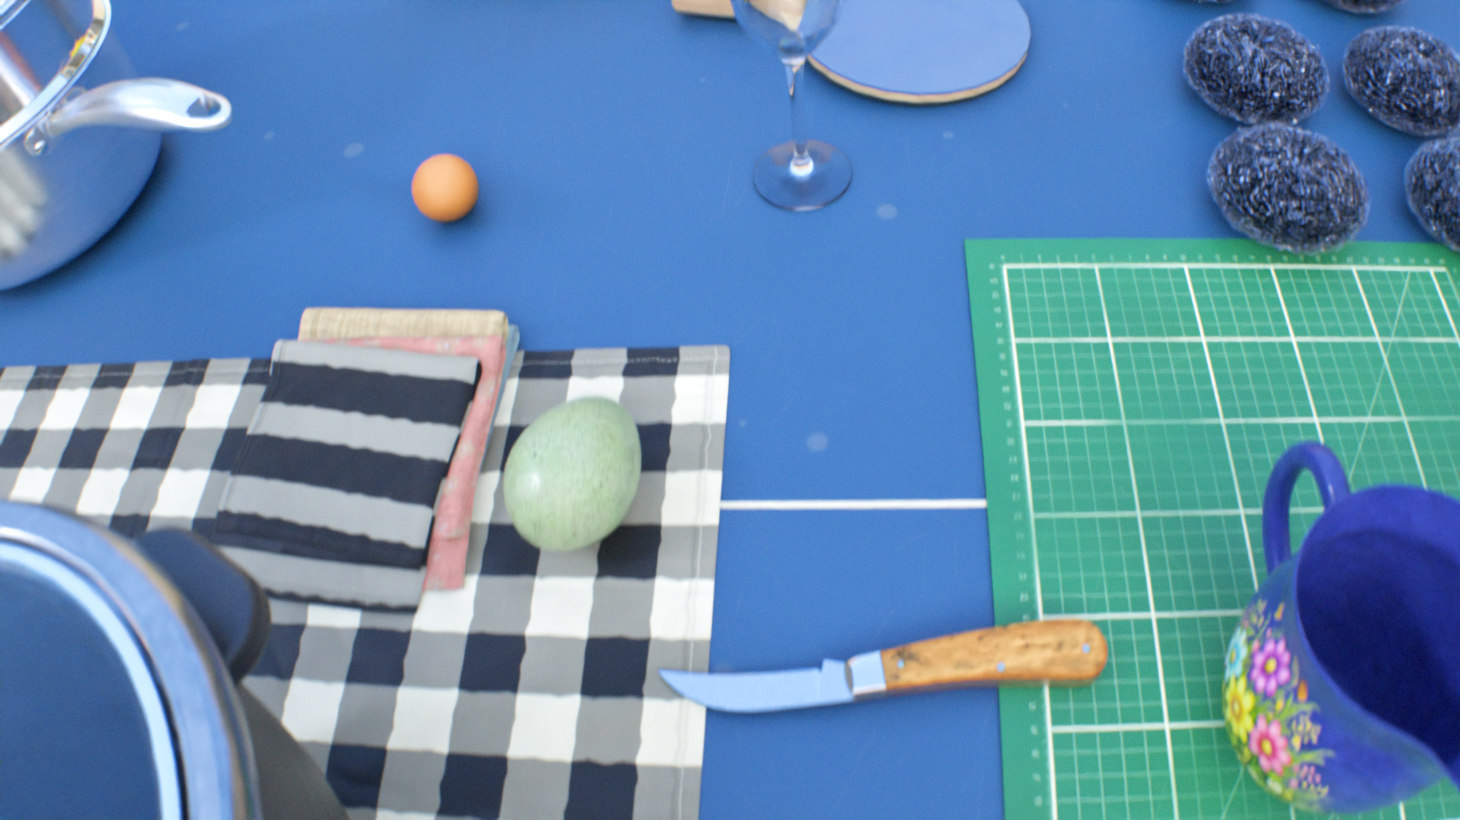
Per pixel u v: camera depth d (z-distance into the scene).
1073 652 0.423
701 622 0.465
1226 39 0.599
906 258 0.572
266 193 0.662
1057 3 0.691
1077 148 0.609
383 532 0.491
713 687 0.443
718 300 0.568
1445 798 0.379
